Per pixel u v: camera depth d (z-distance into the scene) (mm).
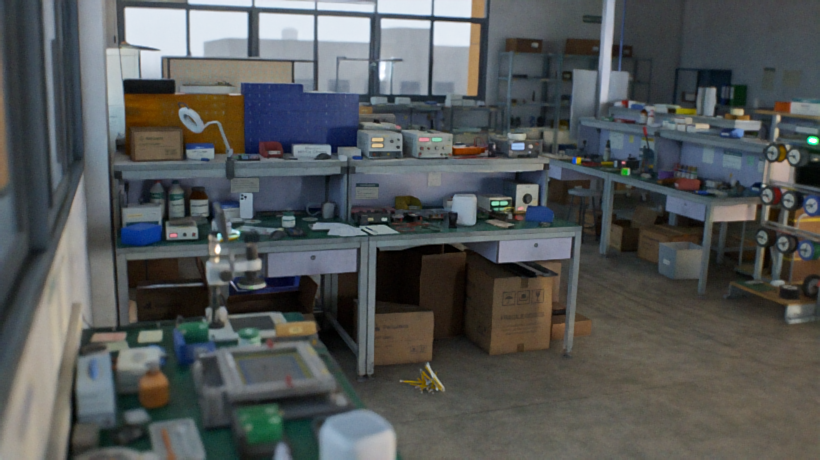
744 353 4817
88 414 1949
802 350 4891
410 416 3834
